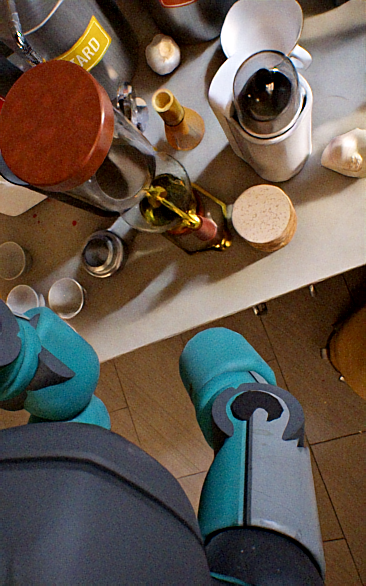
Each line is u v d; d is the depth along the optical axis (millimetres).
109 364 1646
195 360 128
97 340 636
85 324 644
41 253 675
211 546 73
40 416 120
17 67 634
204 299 579
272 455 87
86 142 276
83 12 483
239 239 564
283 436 92
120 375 1628
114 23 541
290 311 1412
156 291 604
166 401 1559
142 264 613
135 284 616
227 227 566
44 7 451
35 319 114
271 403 101
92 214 644
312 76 536
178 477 1537
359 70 517
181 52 599
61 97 284
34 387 111
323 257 526
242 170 565
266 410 99
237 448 90
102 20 515
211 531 76
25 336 105
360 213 513
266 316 1440
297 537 72
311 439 1380
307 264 533
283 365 1416
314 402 1379
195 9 517
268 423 95
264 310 736
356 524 1327
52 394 113
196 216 431
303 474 86
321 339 1376
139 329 612
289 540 73
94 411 129
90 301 642
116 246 596
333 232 523
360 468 1327
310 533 74
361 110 515
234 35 549
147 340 607
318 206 530
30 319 112
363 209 512
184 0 500
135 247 617
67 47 503
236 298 563
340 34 526
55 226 667
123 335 621
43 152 288
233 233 567
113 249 586
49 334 112
